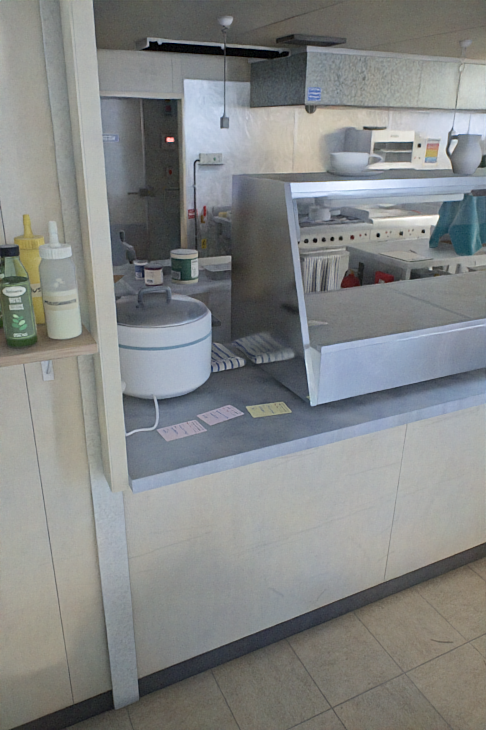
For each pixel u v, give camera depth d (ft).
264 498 5.799
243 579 6.096
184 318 5.584
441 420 6.585
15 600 4.937
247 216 6.217
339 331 6.017
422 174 6.640
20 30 3.476
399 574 7.337
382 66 15.680
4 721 5.368
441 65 16.491
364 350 5.675
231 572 5.977
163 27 12.100
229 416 5.550
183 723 5.784
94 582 5.241
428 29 12.043
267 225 5.846
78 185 3.838
